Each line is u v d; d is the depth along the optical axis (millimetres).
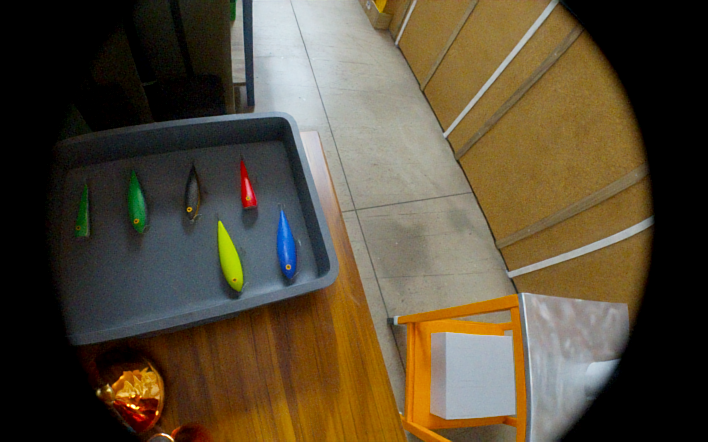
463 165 1640
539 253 1242
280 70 1625
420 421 837
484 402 815
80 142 258
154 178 311
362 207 1373
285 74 1621
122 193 293
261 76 1565
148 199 294
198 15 388
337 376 281
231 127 327
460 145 1636
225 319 276
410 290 1256
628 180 821
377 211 1386
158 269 273
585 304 568
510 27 1159
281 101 1522
